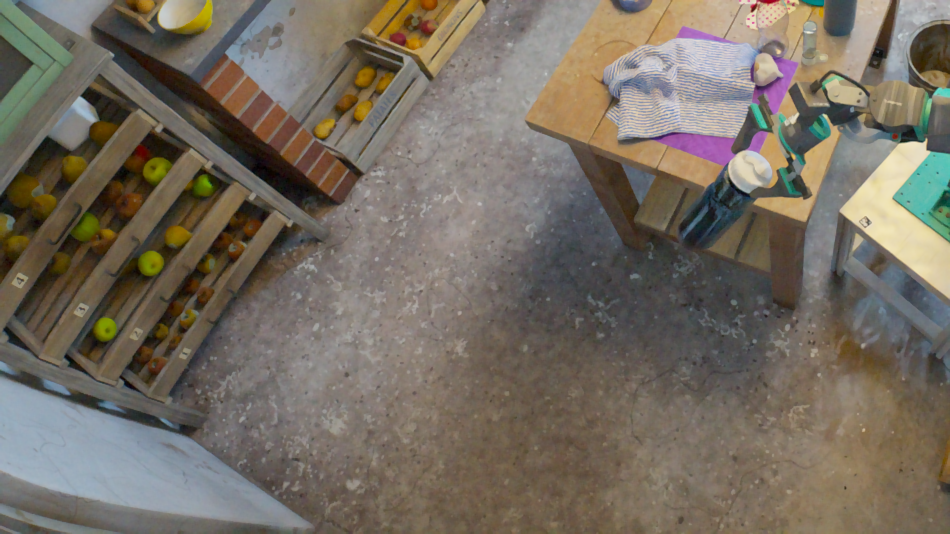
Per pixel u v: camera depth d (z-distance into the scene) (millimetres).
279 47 2390
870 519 1777
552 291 2153
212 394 1966
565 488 1835
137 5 1672
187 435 1888
